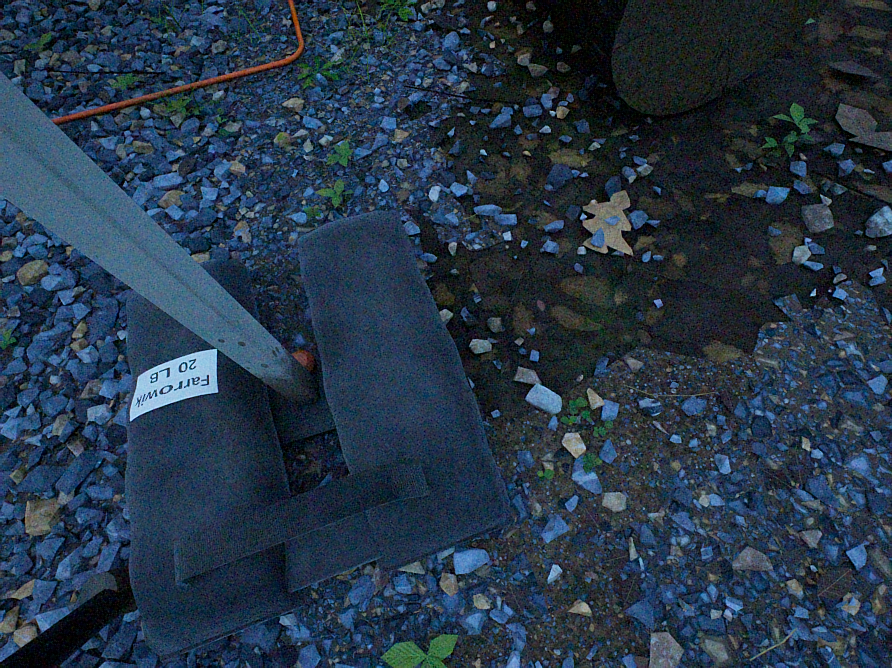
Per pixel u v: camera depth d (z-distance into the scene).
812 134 0.553
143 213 0.207
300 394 0.406
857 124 0.563
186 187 0.604
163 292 0.229
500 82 0.656
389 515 0.333
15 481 0.437
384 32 0.700
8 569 0.403
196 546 0.269
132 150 0.643
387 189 0.578
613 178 0.545
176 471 0.339
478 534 0.355
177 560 0.270
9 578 0.397
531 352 0.456
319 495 0.277
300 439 0.421
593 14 0.492
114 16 0.813
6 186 0.156
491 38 0.713
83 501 0.419
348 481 0.280
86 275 0.552
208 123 0.661
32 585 0.393
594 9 0.486
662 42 0.489
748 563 0.358
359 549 0.339
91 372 0.477
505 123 0.614
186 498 0.332
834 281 0.470
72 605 0.378
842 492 0.379
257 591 0.320
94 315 0.511
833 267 0.477
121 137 0.660
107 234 0.187
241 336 0.289
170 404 0.357
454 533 0.344
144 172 0.618
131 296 0.436
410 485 0.302
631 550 0.369
